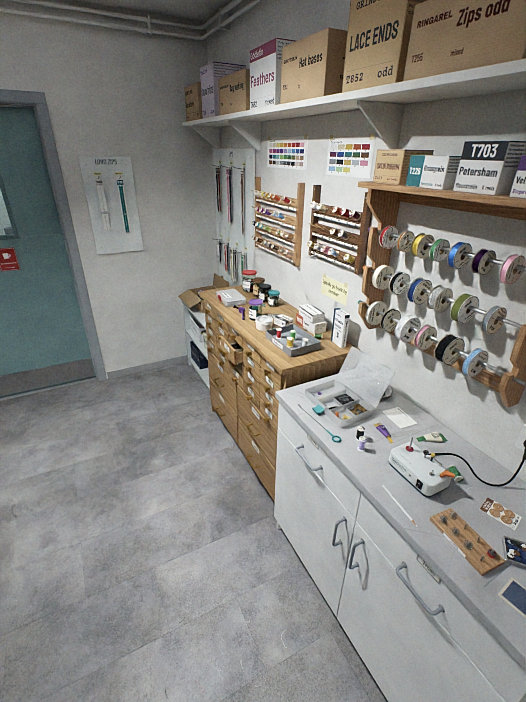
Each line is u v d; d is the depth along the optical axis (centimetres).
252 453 220.2
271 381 174.3
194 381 326.6
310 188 185.5
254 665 147.0
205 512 208.7
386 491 111.7
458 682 96.2
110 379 327.6
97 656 148.9
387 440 132.1
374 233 139.0
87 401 298.7
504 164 90.3
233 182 259.6
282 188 208.5
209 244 318.4
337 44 125.1
